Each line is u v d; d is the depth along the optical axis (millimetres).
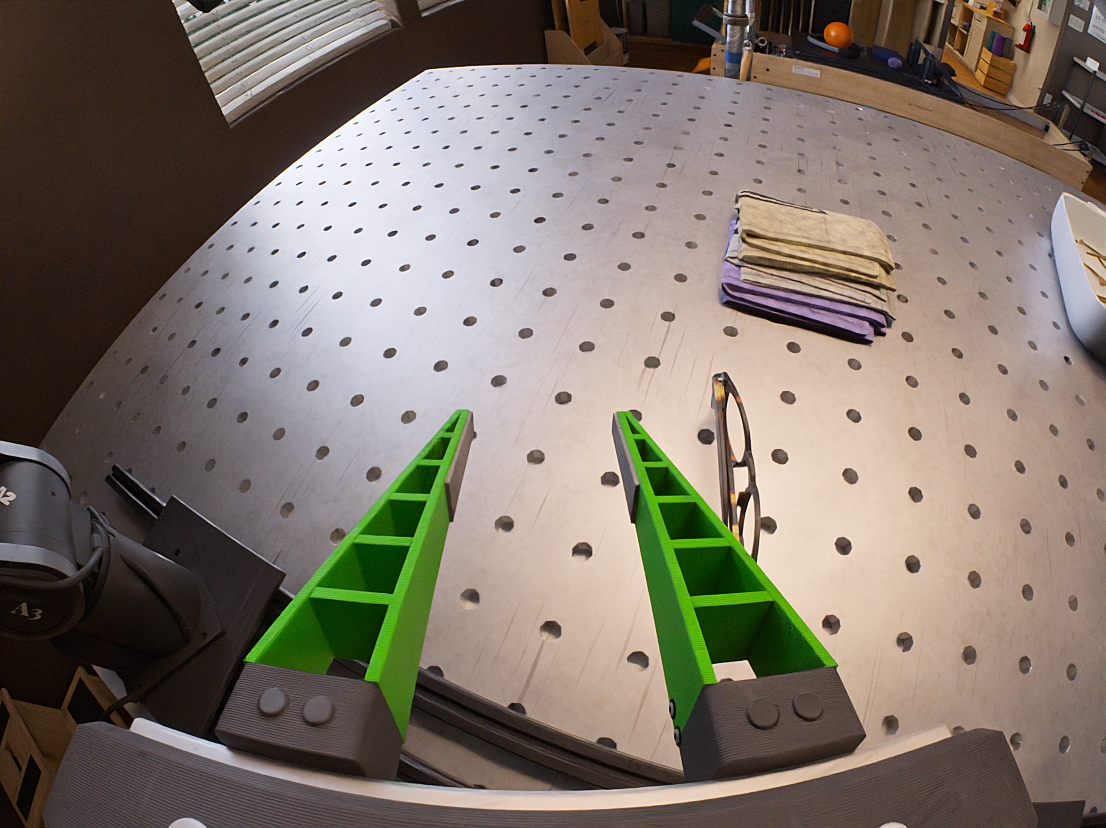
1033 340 327
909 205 452
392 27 1472
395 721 63
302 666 69
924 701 201
